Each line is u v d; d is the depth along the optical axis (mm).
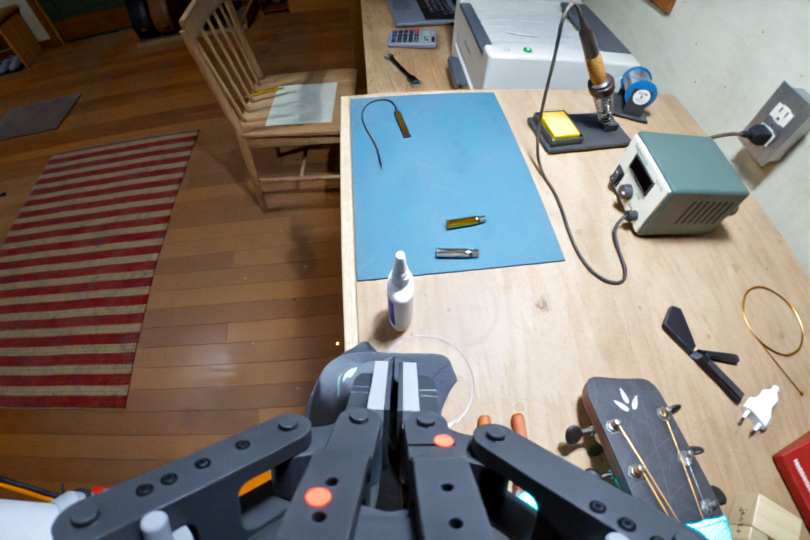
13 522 205
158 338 1297
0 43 2571
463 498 62
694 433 330
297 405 1189
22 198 1698
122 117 2060
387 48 1020
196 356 1267
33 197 1692
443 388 355
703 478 254
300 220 1603
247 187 1710
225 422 1148
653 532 57
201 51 1013
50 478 999
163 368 1236
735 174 403
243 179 1739
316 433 95
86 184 1735
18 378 1170
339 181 1728
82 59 2554
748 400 337
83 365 1218
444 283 427
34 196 1696
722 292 421
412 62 976
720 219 431
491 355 381
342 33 2560
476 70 758
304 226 1586
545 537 71
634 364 373
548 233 463
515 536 78
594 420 311
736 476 304
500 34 760
